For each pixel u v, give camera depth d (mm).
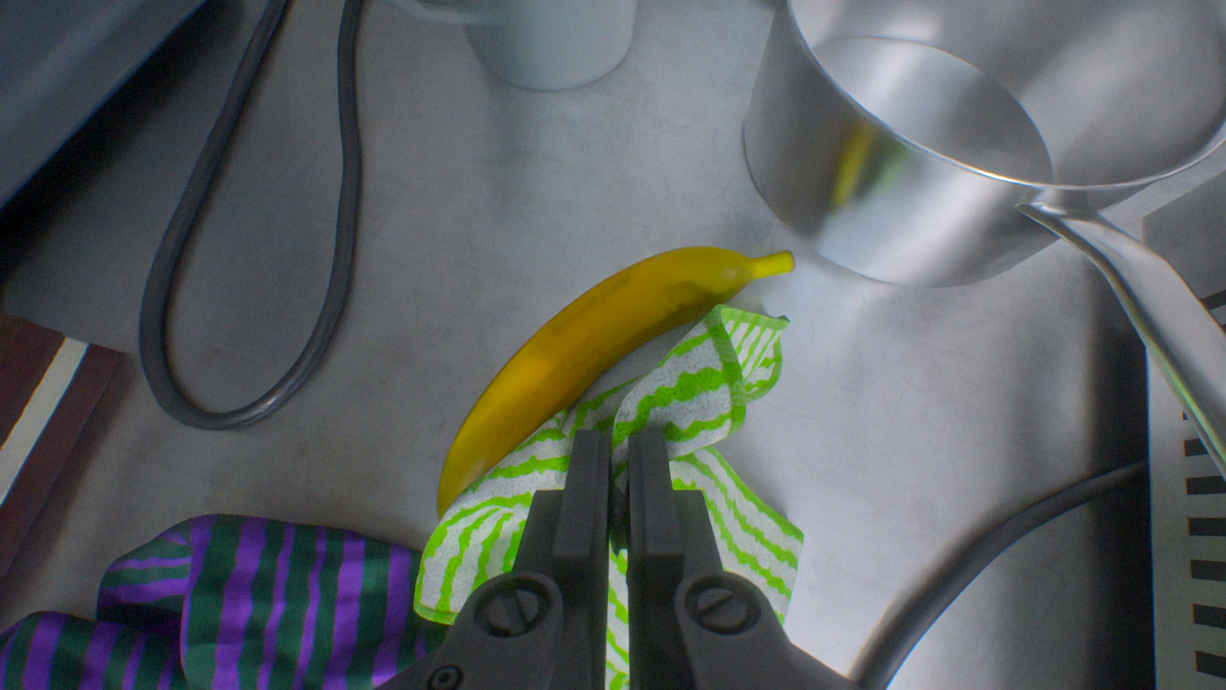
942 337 231
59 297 225
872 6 272
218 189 247
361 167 254
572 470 88
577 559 68
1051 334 233
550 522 87
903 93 275
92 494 197
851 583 194
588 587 69
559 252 240
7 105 219
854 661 184
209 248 236
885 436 214
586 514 76
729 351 110
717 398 109
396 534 195
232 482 200
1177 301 132
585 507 78
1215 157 272
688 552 80
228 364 216
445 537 164
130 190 245
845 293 237
